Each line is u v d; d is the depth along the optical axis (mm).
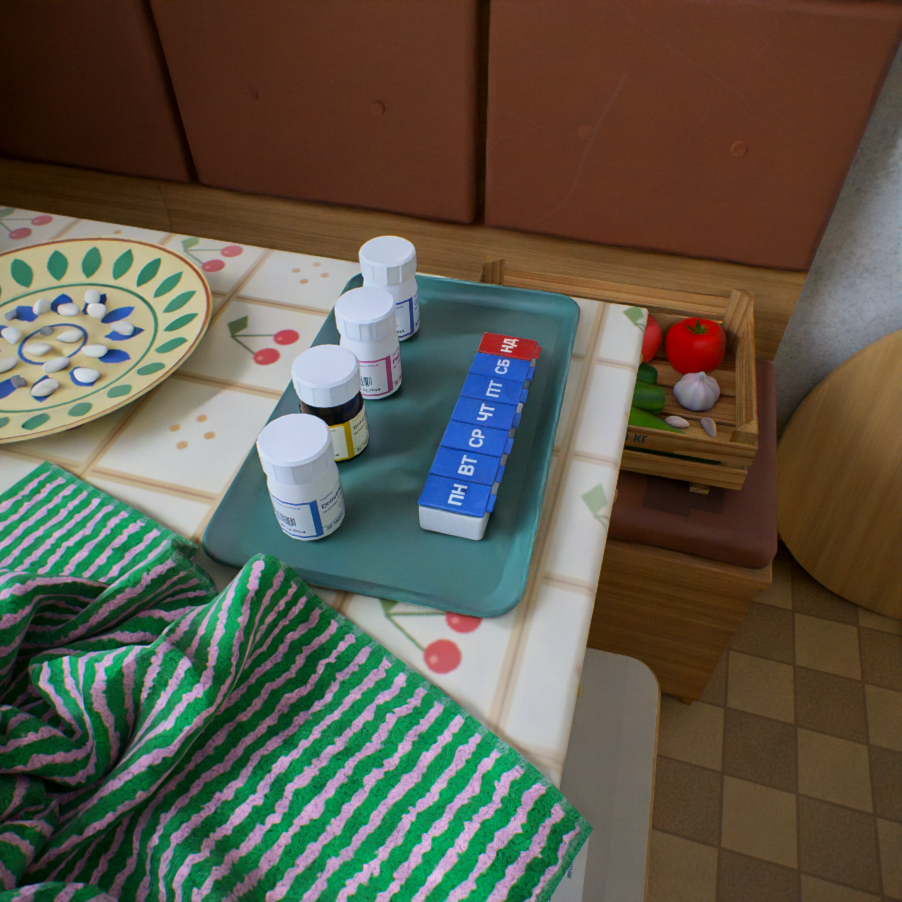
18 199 1218
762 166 814
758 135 792
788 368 1077
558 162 876
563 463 434
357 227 1068
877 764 1048
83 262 555
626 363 495
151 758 285
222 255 590
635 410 809
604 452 440
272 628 348
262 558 346
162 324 512
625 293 944
